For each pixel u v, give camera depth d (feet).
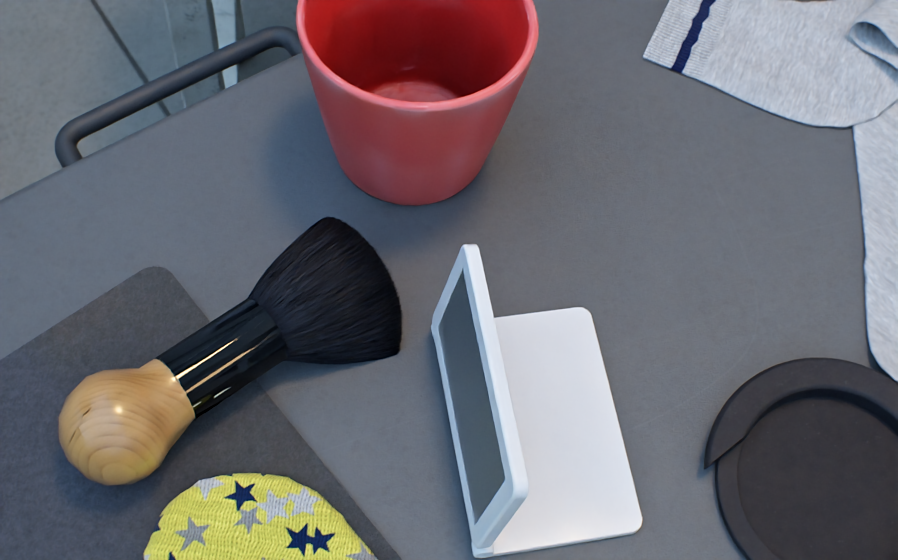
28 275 1.878
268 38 2.191
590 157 2.038
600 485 1.730
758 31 2.194
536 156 2.033
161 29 4.440
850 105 2.109
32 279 1.875
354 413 1.786
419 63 2.040
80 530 1.666
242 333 1.704
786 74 2.144
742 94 2.116
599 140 2.056
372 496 1.722
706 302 1.906
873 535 1.708
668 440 1.784
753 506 1.726
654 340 1.868
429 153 1.791
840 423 1.798
